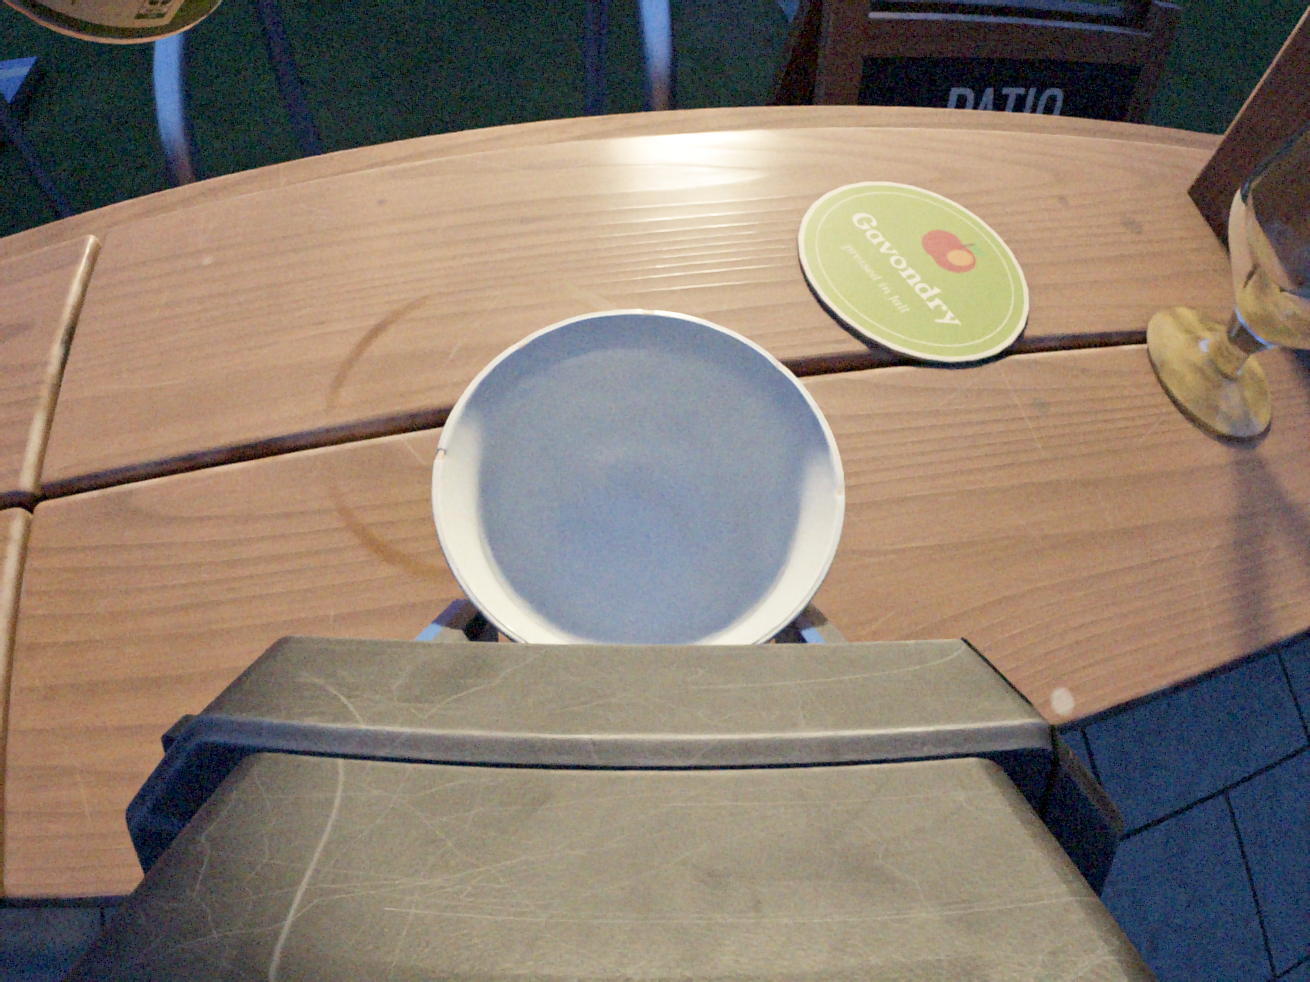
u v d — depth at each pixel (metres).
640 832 0.060
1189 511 0.246
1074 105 0.878
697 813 0.063
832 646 0.091
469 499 0.146
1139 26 0.848
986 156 0.328
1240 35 2.852
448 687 0.079
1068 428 0.257
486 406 0.152
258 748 0.068
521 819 0.061
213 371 0.245
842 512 0.142
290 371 0.247
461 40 2.103
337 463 0.232
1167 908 1.120
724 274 0.277
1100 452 0.254
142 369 0.244
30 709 0.187
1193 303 0.298
